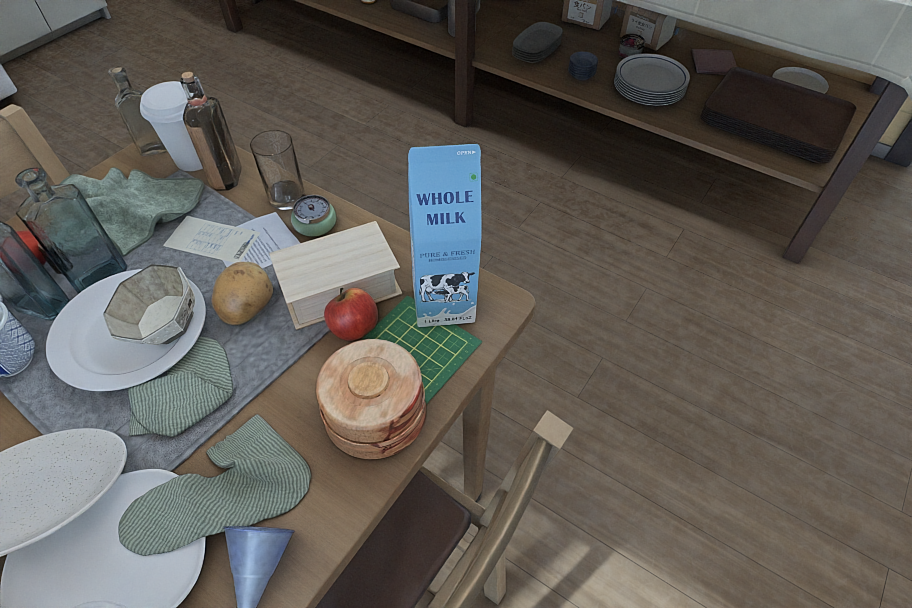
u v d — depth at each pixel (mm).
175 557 648
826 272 1871
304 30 2739
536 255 1908
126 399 770
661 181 2125
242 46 2654
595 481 1461
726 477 1468
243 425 748
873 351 1693
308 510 689
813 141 1763
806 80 2034
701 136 1859
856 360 1675
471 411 1074
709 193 2088
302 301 806
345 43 2673
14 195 2065
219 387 775
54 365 773
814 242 1949
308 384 789
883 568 1342
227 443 732
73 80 2488
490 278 900
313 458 727
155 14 2821
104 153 2204
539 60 2074
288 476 694
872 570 1340
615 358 1675
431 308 811
